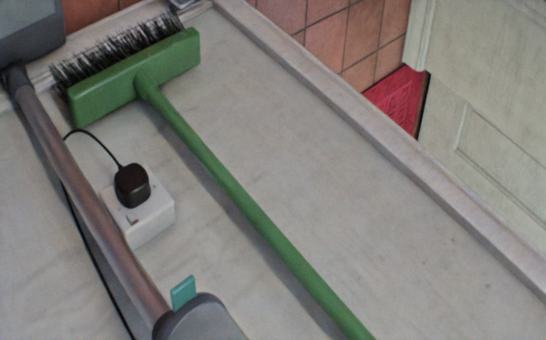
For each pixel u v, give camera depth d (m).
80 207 0.717
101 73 0.895
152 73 0.949
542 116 1.695
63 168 0.759
